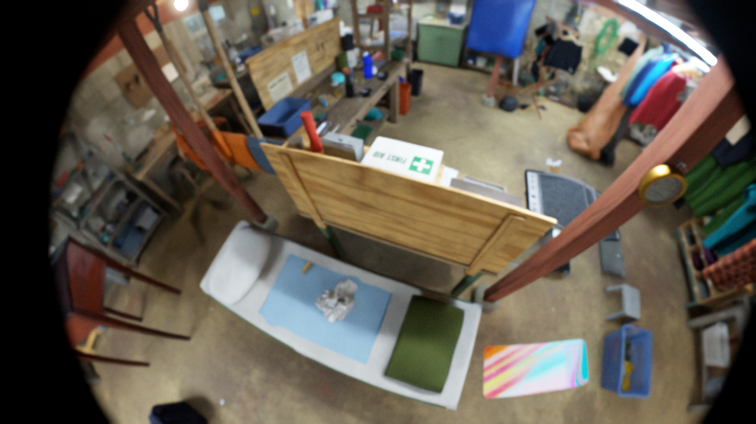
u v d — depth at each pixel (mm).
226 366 1332
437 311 1126
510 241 804
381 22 2633
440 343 1049
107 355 1072
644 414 1056
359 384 1379
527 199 1349
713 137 223
